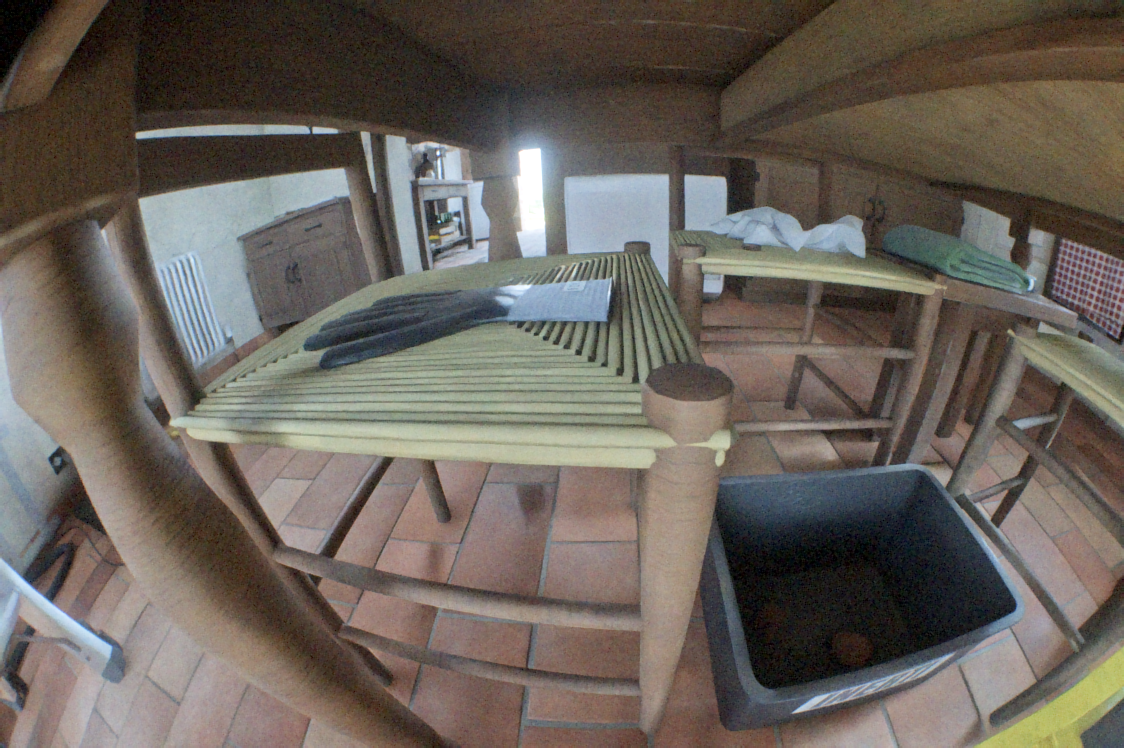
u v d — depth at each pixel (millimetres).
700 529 160
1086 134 84
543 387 158
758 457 820
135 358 75
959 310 517
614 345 191
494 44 303
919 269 508
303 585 279
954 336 543
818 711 345
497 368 174
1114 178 105
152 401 1003
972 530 356
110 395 61
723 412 130
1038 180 237
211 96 77
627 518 686
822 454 819
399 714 235
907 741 308
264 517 240
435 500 642
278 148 229
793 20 230
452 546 630
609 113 538
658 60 398
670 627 206
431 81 299
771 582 551
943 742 288
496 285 331
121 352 64
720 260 433
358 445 152
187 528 95
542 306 227
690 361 185
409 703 391
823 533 517
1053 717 156
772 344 504
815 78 235
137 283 110
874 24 138
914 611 434
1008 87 97
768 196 1500
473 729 373
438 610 523
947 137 248
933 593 403
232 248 1432
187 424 156
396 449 151
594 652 475
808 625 480
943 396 612
